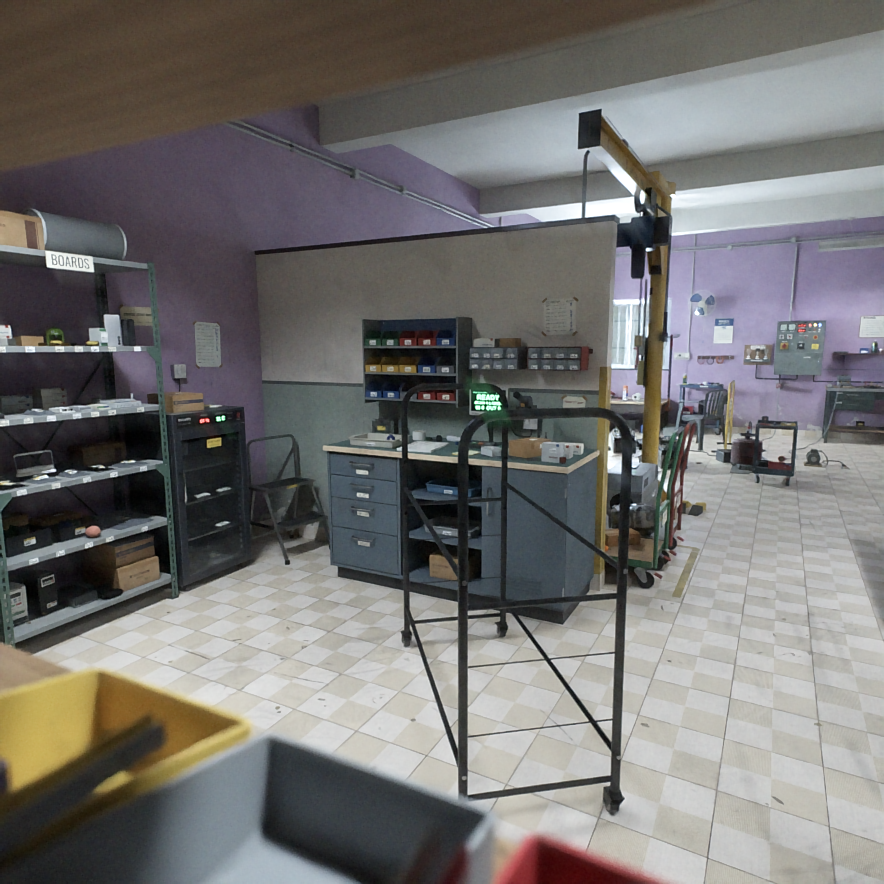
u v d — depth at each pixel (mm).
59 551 3031
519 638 3109
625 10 189
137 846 208
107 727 318
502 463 2964
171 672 2813
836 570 4046
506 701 2564
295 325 4520
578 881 203
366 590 3722
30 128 291
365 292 4196
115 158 3627
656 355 5435
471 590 3438
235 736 262
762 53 3628
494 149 6217
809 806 2002
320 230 5218
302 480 4491
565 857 205
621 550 1811
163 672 2814
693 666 2844
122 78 236
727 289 10021
